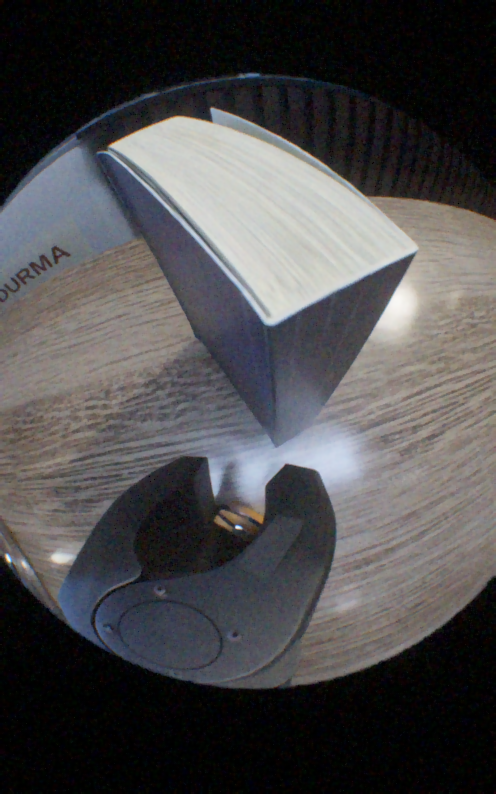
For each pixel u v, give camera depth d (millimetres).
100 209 371
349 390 212
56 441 216
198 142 53
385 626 144
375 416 204
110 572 60
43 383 235
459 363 211
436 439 194
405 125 286
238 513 118
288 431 149
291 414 103
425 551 166
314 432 205
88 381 231
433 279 239
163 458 207
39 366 242
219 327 81
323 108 287
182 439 210
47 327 256
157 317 244
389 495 186
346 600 161
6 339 263
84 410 223
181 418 215
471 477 180
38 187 237
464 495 176
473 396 201
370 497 187
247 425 210
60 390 231
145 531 83
